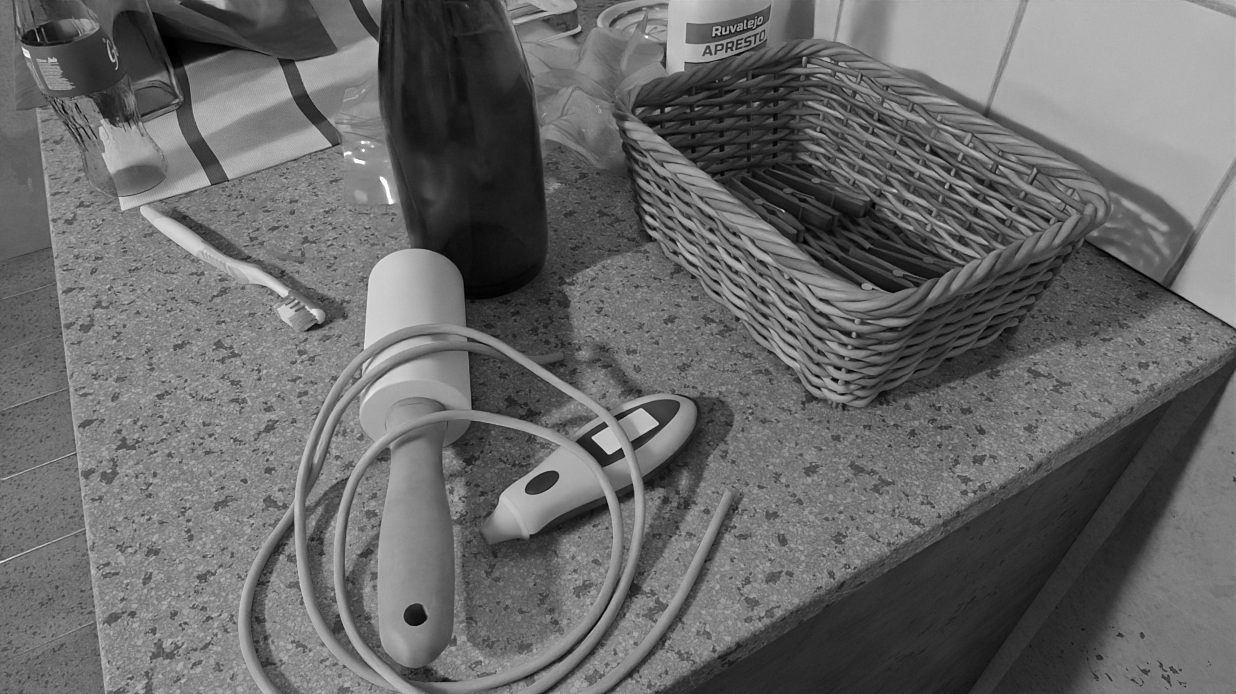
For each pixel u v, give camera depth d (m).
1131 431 0.489
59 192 0.573
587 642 0.320
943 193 0.476
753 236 0.379
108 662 0.323
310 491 0.372
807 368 0.406
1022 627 0.703
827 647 0.439
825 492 0.376
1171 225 0.457
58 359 1.750
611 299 0.478
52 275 1.962
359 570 0.351
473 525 0.366
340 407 0.365
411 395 0.369
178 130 0.632
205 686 0.315
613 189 0.563
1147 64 0.437
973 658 0.692
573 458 0.363
